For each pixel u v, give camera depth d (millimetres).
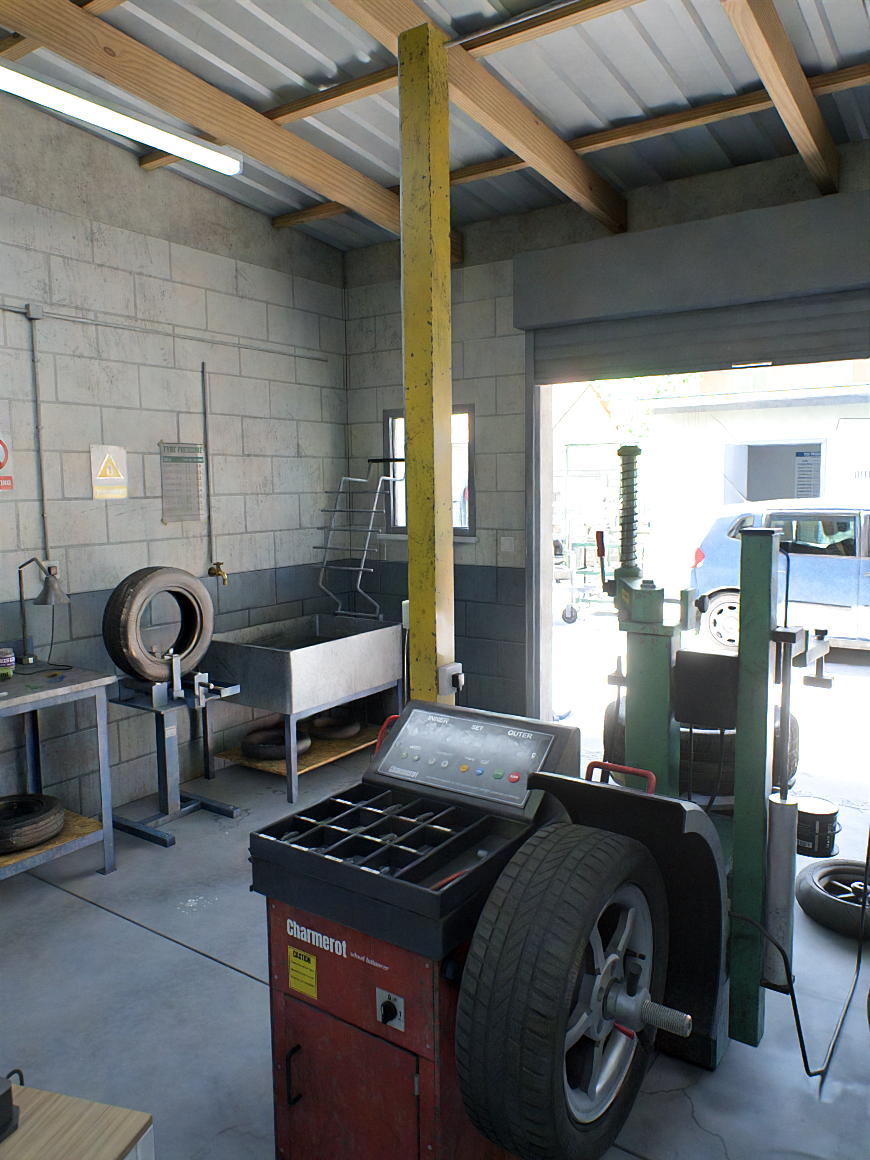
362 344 5459
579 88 3472
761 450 14116
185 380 4494
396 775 2158
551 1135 1438
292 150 3788
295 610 5272
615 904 1783
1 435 3692
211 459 4666
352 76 3443
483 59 3250
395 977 1711
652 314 4259
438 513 2460
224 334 4698
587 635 8835
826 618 7338
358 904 1716
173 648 4143
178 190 4395
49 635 3929
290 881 1824
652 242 4107
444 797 2053
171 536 4469
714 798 2265
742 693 2208
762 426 10592
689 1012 1938
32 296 3782
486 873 1741
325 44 3226
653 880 1781
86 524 4057
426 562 2474
